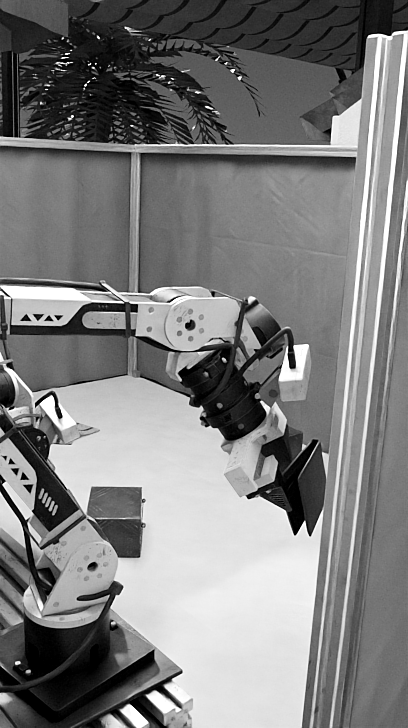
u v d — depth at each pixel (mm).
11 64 3632
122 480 1370
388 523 326
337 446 329
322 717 362
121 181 1910
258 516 1250
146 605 981
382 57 285
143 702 759
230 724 772
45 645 741
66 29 2912
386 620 345
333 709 356
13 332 643
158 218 1899
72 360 1936
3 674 757
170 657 877
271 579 1057
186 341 718
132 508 1113
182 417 1731
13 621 868
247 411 760
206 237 1756
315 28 3803
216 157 1683
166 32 3894
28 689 726
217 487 1358
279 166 1538
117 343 2026
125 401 1830
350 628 347
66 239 1838
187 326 737
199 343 725
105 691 748
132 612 964
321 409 1539
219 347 737
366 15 1989
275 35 3777
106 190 1885
